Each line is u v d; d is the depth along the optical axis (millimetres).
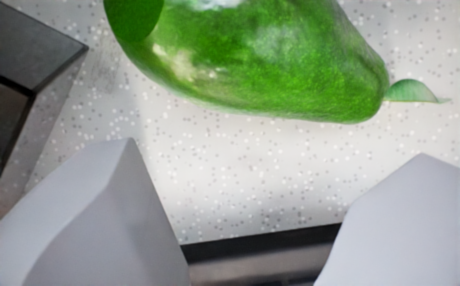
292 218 307
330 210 306
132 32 220
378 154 297
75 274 141
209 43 209
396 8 276
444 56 282
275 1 211
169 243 189
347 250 115
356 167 299
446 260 111
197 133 295
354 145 295
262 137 295
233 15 207
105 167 155
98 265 148
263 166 299
